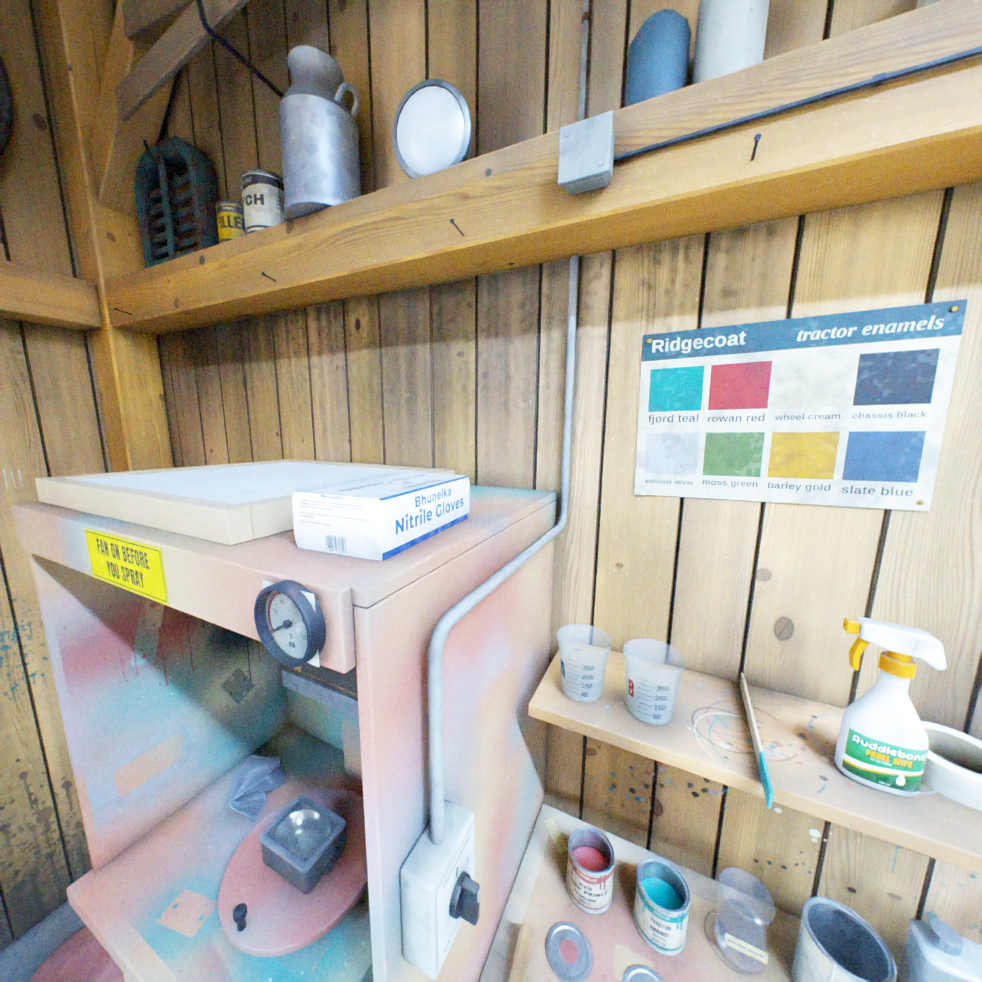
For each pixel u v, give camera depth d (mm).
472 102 793
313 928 683
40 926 1377
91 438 1405
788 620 686
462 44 784
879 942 601
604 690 705
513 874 780
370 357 1005
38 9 1213
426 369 936
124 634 804
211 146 1148
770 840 754
